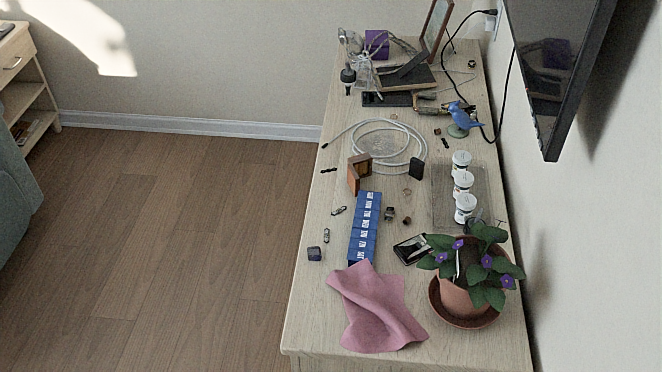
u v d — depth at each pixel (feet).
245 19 7.753
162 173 8.586
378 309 3.518
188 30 7.975
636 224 2.290
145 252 7.452
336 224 4.193
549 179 3.486
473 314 3.479
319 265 3.913
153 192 8.283
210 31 7.947
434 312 3.627
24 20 8.163
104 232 7.717
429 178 4.551
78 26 8.132
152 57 8.365
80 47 8.384
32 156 8.901
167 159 8.823
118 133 9.313
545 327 3.359
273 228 7.746
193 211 7.994
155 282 7.095
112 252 7.457
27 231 7.678
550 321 3.276
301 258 3.960
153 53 8.314
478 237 3.422
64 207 8.072
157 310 6.791
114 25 8.053
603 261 2.589
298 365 3.659
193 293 6.968
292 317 3.608
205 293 6.967
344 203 4.352
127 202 8.136
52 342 6.486
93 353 6.380
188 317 6.716
